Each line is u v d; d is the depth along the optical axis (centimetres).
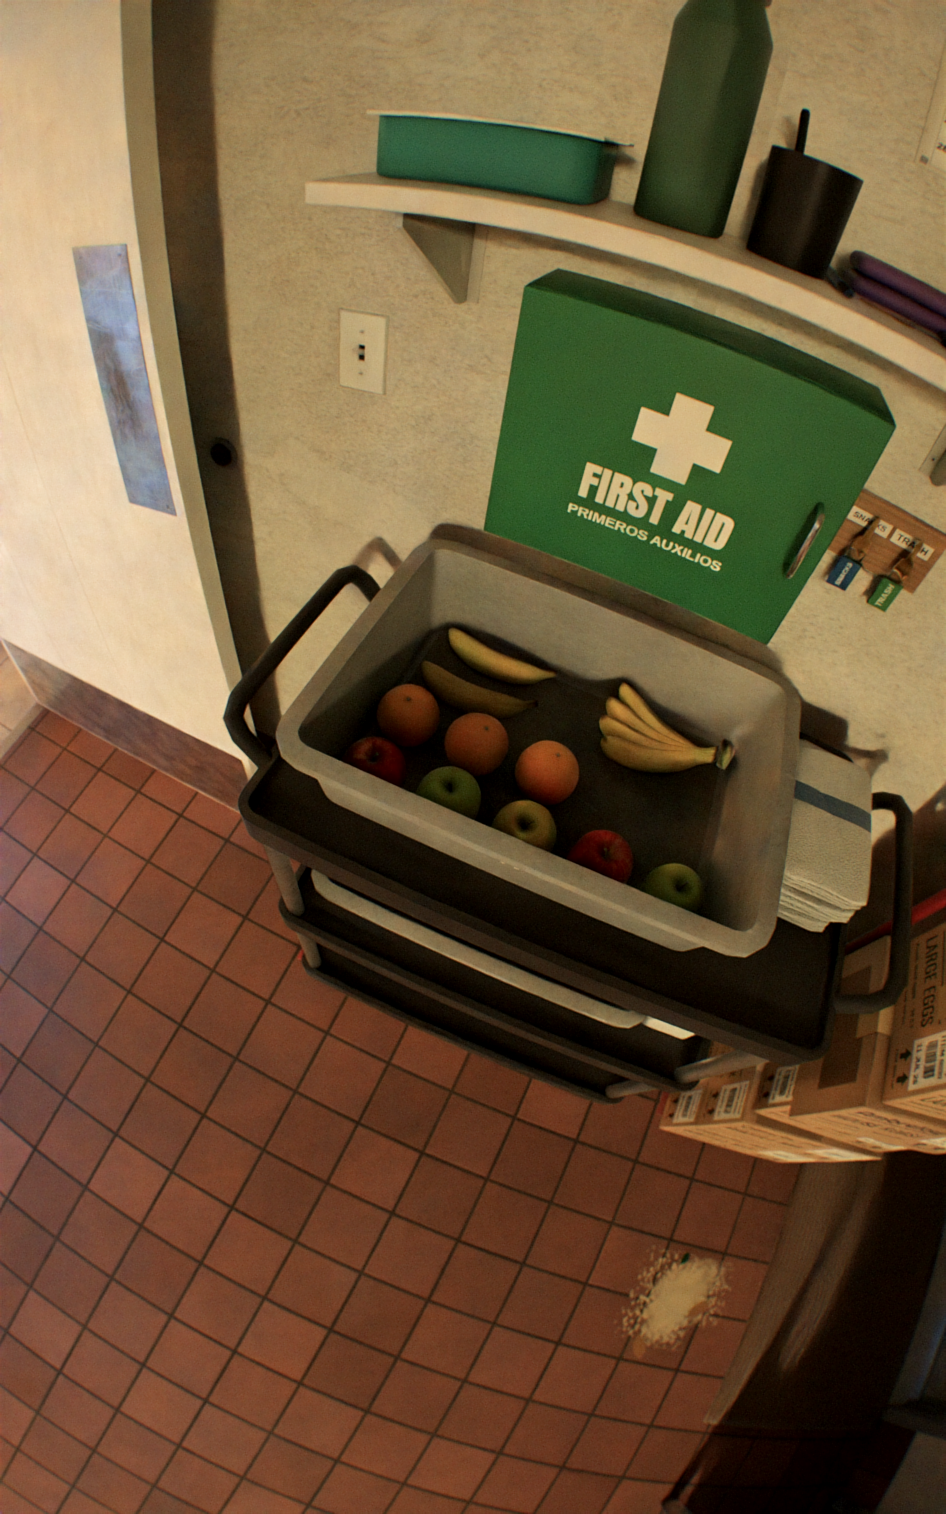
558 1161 123.1
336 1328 97.9
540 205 34.7
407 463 82.0
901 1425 67.6
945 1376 74.2
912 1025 66.2
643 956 64.6
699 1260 109.0
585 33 31.6
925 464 50.2
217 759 142.9
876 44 20.8
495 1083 132.8
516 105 40.1
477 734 70.3
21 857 151.0
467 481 80.5
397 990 125.5
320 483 90.9
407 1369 93.4
